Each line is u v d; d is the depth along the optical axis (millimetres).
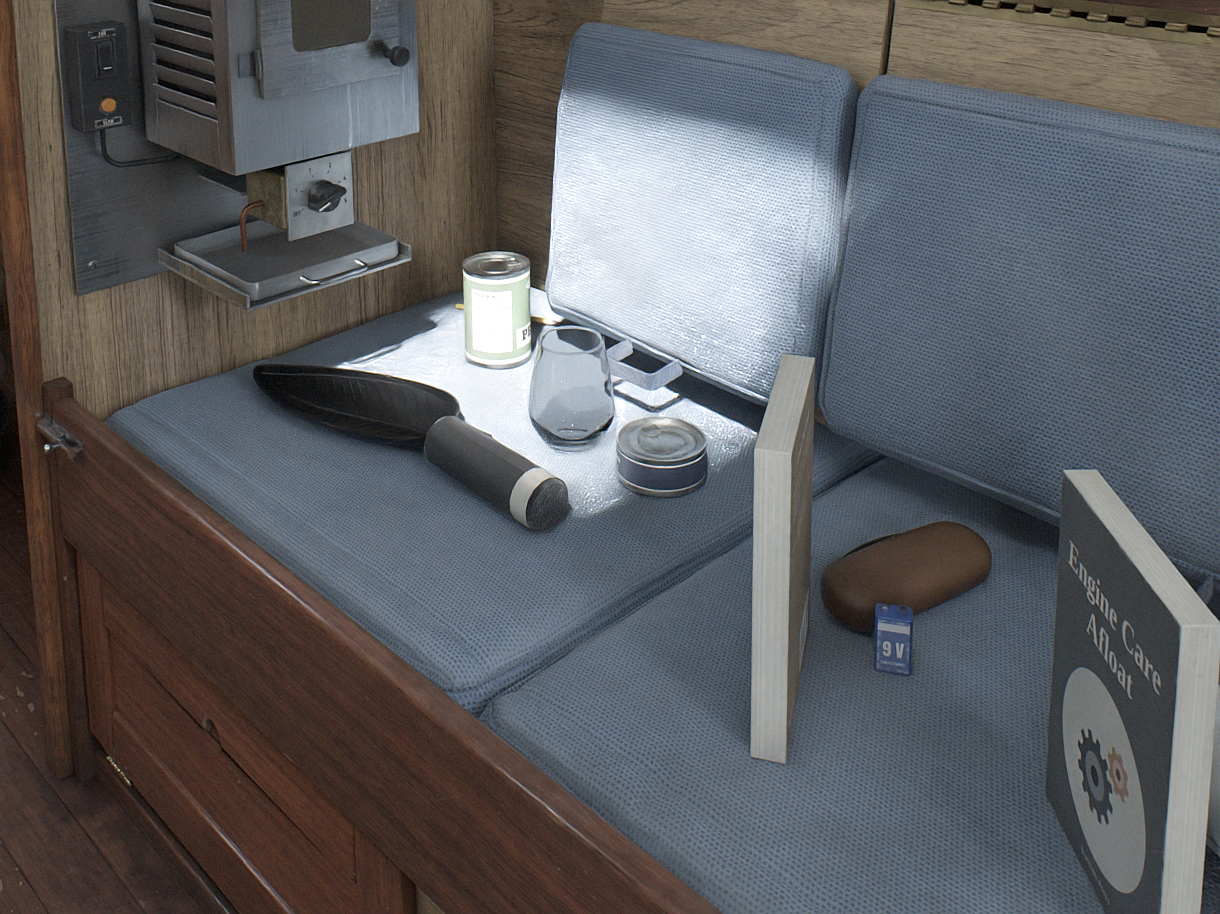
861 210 1203
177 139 1396
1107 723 764
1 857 1389
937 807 856
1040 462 1070
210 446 1341
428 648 1033
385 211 1720
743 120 1298
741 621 1045
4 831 1423
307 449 1323
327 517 1207
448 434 1250
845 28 1302
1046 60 1151
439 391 1389
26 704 1619
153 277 1508
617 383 1444
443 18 1747
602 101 1438
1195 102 1059
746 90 1300
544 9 1722
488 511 1202
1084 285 1046
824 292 1254
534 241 1796
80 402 1466
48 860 1384
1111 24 1109
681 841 839
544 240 1780
